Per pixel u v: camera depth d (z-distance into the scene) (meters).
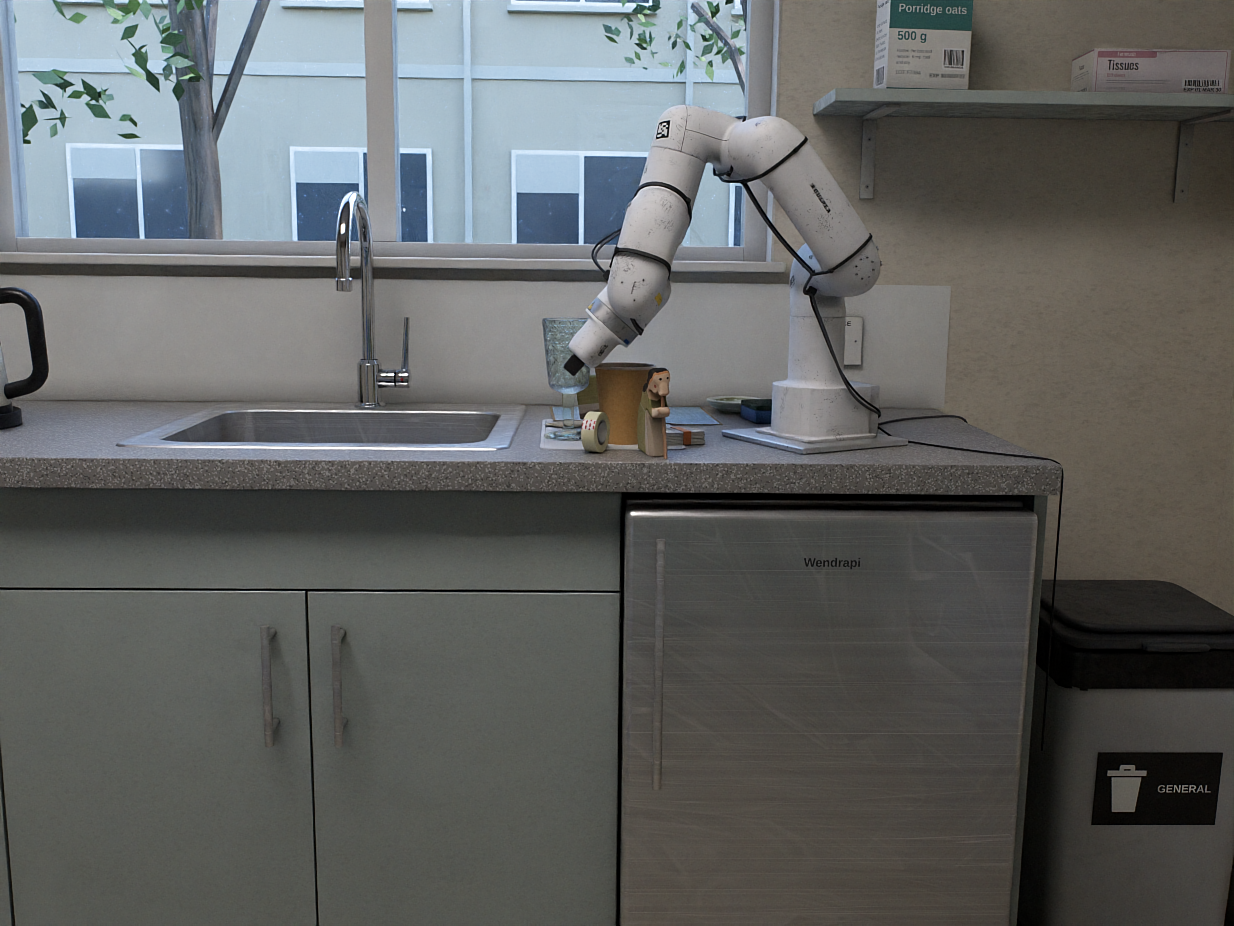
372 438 2.020
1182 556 2.235
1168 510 2.219
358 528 1.600
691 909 1.663
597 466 1.554
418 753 1.656
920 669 1.612
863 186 2.097
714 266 2.097
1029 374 2.169
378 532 1.602
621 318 1.609
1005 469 1.569
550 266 2.089
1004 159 2.103
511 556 1.612
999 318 2.150
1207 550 2.234
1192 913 1.928
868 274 1.599
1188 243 2.136
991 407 2.177
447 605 1.621
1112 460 2.200
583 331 1.627
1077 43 2.073
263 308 2.110
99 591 1.606
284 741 1.648
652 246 1.552
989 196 2.113
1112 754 1.869
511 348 2.133
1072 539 2.224
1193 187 2.120
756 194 2.166
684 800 1.635
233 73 8.342
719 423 1.921
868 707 1.620
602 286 2.119
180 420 1.861
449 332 2.125
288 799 1.663
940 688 1.618
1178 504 2.217
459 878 1.689
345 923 1.696
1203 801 1.888
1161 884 1.917
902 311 2.140
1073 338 2.160
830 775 1.635
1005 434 2.187
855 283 1.600
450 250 2.168
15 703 1.629
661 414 1.560
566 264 2.089
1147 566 2.236
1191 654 1.841
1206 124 2.102
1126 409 2.185
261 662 1.586
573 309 2.124
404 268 2.108
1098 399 2.180
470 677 1.640
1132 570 2.237
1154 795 1.884
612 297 1.573
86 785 1.651
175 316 2.108
